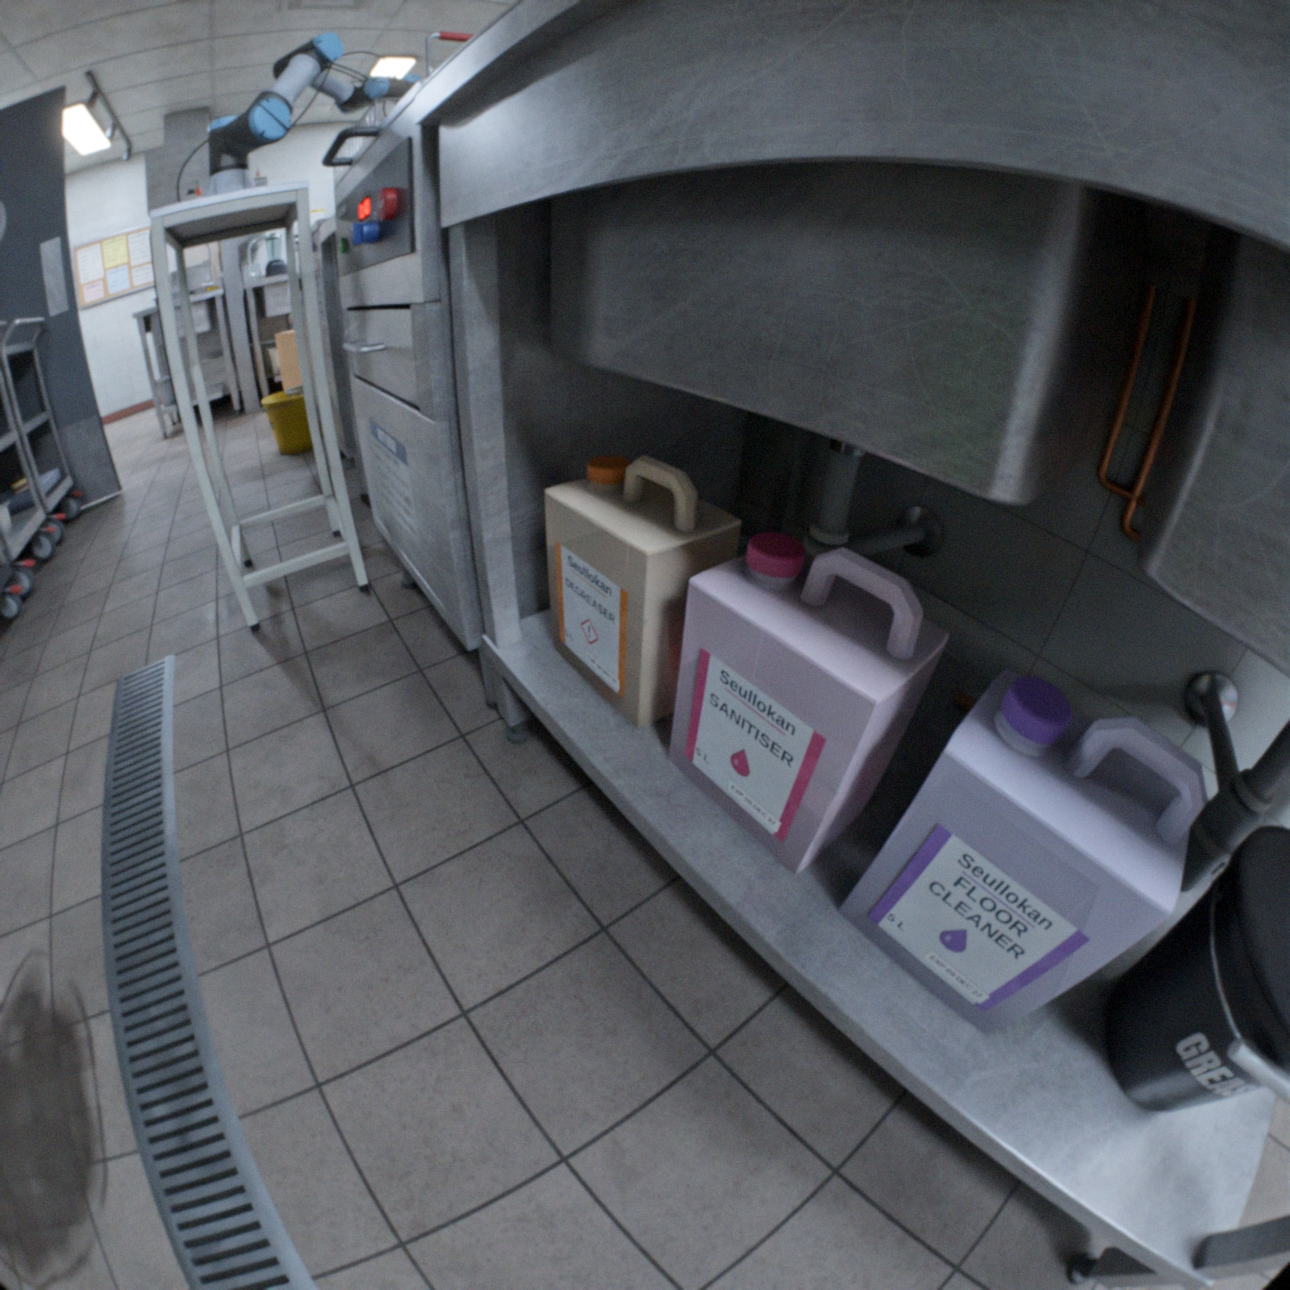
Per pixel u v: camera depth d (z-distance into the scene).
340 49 0.608
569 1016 0.507
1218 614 0.164
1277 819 0.412
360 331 0.771
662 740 0.602
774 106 0.163
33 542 1.256
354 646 1.025
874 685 0.342
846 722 0.357
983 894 0.292
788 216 0.279
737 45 0.156
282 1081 0.386
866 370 0.287
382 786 0.754
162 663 0.931
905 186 0.215
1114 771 0.269
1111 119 0.076
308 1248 0.236
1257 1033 0.128
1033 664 0.760
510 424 0.647
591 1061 0.465
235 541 1.127
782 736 0.415
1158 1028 0.220
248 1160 0.295
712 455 0.907
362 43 2.122
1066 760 0.277
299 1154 0.322
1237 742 0.473
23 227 0.920
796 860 0.454
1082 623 0.670
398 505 0.864
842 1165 0.355
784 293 0.308
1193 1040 0.180
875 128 0.139
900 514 0.890
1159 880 0.198
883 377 0.280
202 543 1.402
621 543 0.507
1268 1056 0.113
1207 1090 0.154
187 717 0.818
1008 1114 0.251
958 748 0.294
